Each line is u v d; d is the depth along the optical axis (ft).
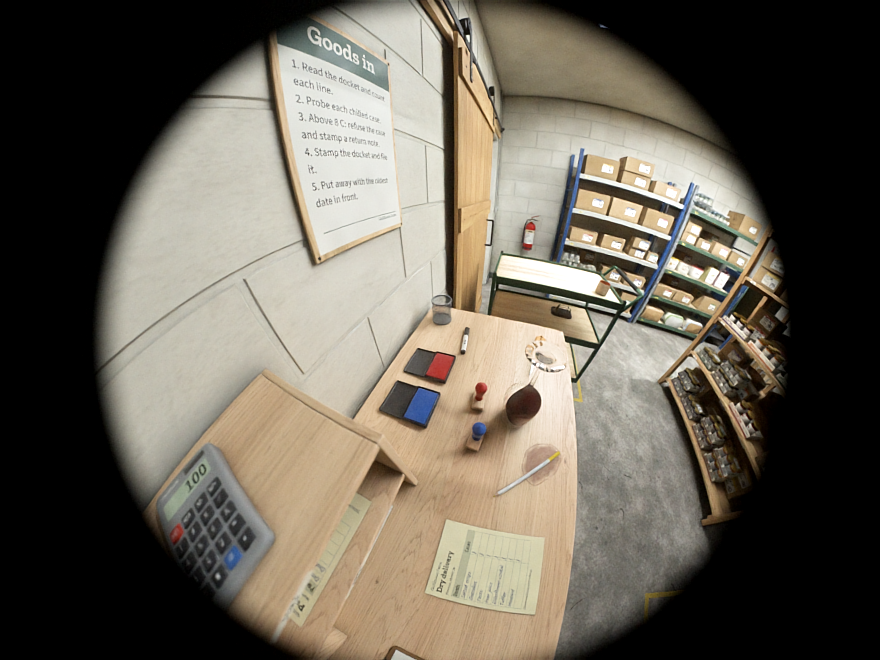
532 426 1.525
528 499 1.099
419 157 1.687
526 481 1.197
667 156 3.813
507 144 6.269
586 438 3.983
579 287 3.663
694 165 3.374
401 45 0.786
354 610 0.578
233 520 0.286
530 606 0.584
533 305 5.148
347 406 1.613
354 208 1.141
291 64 0.366
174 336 0.418
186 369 0.472
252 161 0.503
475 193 3.454
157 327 0.357
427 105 1.453
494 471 1.275
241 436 0.522
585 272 4.364
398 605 0.631
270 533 0.308
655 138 3.655
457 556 0.858
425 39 0.927
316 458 0.508
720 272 4.287
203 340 0.533
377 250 1.561
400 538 0.945
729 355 2.709
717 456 2.116
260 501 0.378
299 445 0.533
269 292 0.803
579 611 1.436
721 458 1.994
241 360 0.716
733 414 2.011
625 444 3.668
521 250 9.193
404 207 1.742
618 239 5.965
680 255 5.360
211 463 0.380
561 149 5.633
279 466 0.470
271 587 0.217
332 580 0.482
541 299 5.403
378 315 1.812
